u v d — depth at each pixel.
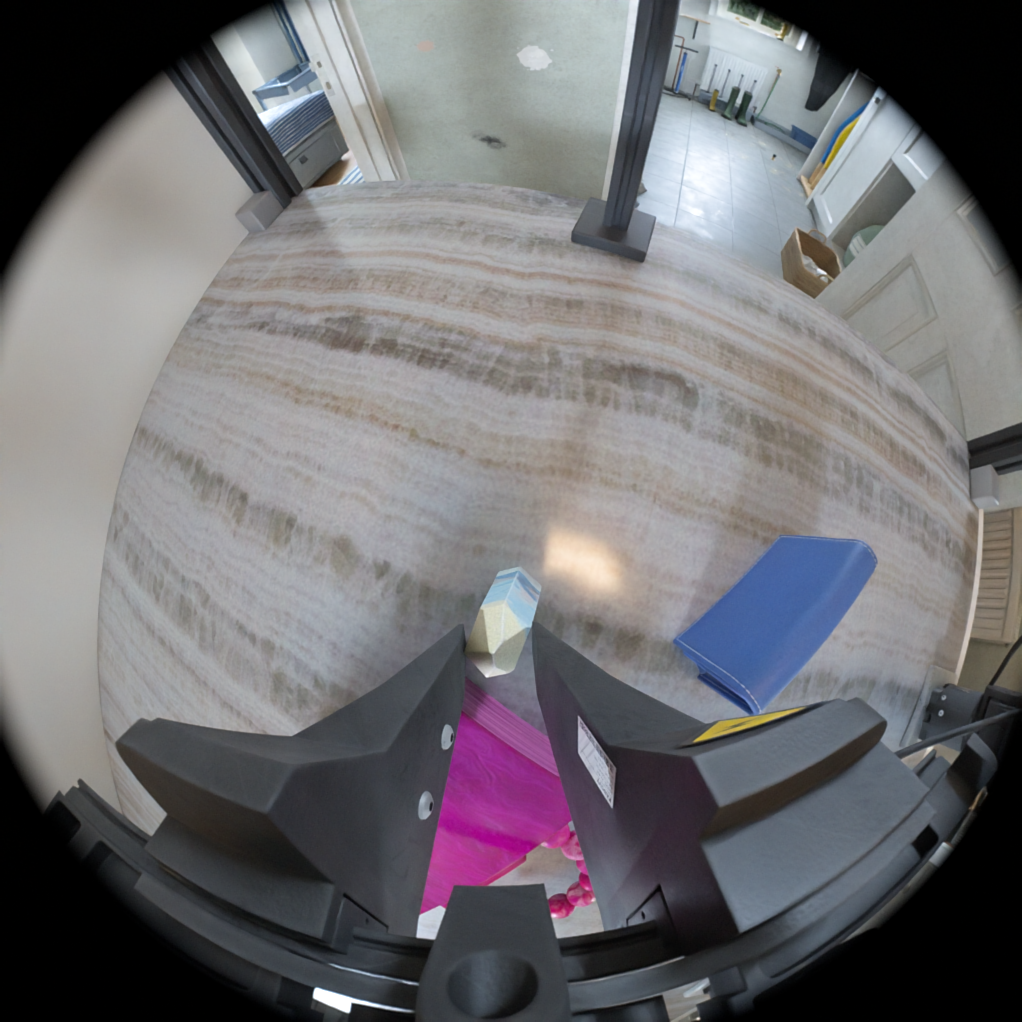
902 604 0.162
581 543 0.188
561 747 0.063
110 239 0.105
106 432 0.193
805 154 1.383
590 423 0.197
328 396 0.211
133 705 0.191
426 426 0.203
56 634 0.141
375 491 0.200
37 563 0.122
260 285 0.237
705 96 1.420
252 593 0.197
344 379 0.212
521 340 0.207
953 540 0.160
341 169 1.487
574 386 0.200
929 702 0.132
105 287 0.128
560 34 0.294
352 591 0.193
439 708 0.064
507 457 0.197
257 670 0.189
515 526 0.192
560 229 0.220
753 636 0.130
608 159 0.663
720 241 1.213
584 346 0.204
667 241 0.214
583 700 0.054
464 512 0.194
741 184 1.285
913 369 0.403
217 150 0.145
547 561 0.188
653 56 0.065
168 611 0.200
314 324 0.222
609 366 0.201
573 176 0.782
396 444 0.203
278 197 0.237
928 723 0.122
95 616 0.203
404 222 0.232
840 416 0.186
